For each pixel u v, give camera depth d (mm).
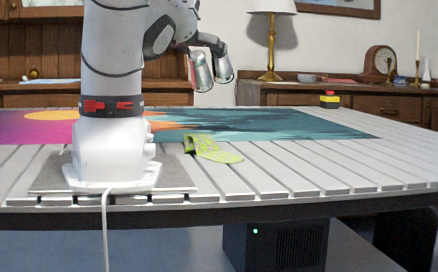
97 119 770
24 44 2380
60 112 1737
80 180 737
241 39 2665
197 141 1055
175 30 1032
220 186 798
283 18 2697
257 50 2696
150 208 730
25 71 2407
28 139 1172
